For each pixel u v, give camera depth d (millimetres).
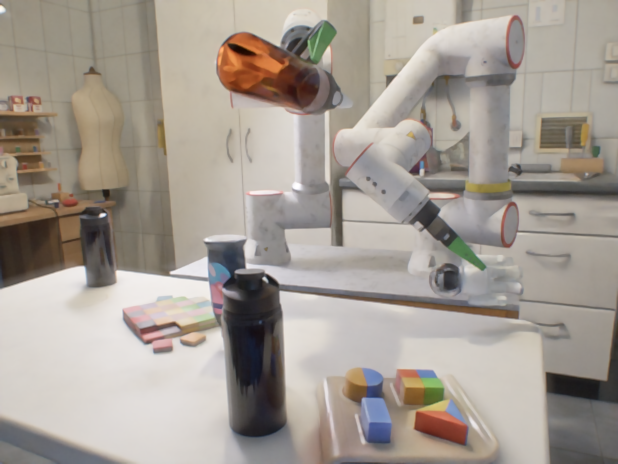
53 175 3037
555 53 2135
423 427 534
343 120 2194
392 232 2082
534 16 2137
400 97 1046
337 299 1025
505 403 611
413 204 839
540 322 1897
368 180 853
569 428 1750
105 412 615
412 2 2156
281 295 1060
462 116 2355
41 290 1137
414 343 798
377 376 610
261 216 1429
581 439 1684
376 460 490
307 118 1343
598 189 1697
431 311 940
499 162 1128
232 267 737
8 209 2345
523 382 662
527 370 695
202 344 816
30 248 2577
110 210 2746
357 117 2367
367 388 587
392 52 2237
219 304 767
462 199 1229
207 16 2186
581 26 2073
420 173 2103
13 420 601
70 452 555
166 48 2314
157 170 3223
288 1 2011
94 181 2928
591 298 1802
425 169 2297
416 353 761
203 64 2244
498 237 1144
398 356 753
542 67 2168
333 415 563
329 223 1458
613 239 1733
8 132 2736
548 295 1865
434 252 1265
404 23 2189
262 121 2173
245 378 542
